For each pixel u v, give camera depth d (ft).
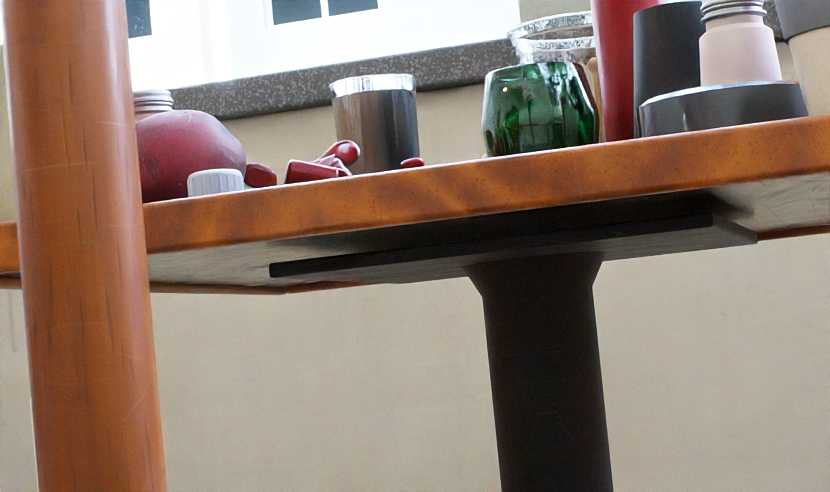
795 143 2.718
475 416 7.267
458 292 7.314
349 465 7.418
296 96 7.464
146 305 1.781
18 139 1.765
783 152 2.723
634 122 3.720
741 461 6.937
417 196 2.895
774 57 3.450
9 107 1.790
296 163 3.797
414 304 7.368
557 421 3.720
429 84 7.297
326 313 7.481
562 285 3.750
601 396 3.800
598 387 3.790
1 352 7.932
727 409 6.964
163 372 7.690
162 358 7.695
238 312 7.600
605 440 3.790
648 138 2.792
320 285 5.046
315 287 5.051
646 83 3.667
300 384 7.500
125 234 1.761
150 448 1.752
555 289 3.747
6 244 3.116
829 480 6.832
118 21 1.794
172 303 7.693
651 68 3.658
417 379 7.348
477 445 7.258
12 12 1.772
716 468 6.965
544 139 4.024
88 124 1.749
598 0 3.930
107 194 1.751
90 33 1.762
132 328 1.752
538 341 3.736
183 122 3.427
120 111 1.779
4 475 7.898
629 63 3.878
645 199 3.150
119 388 1.733
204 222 3.005
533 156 2.842
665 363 7.046
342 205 2.933
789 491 6.876
